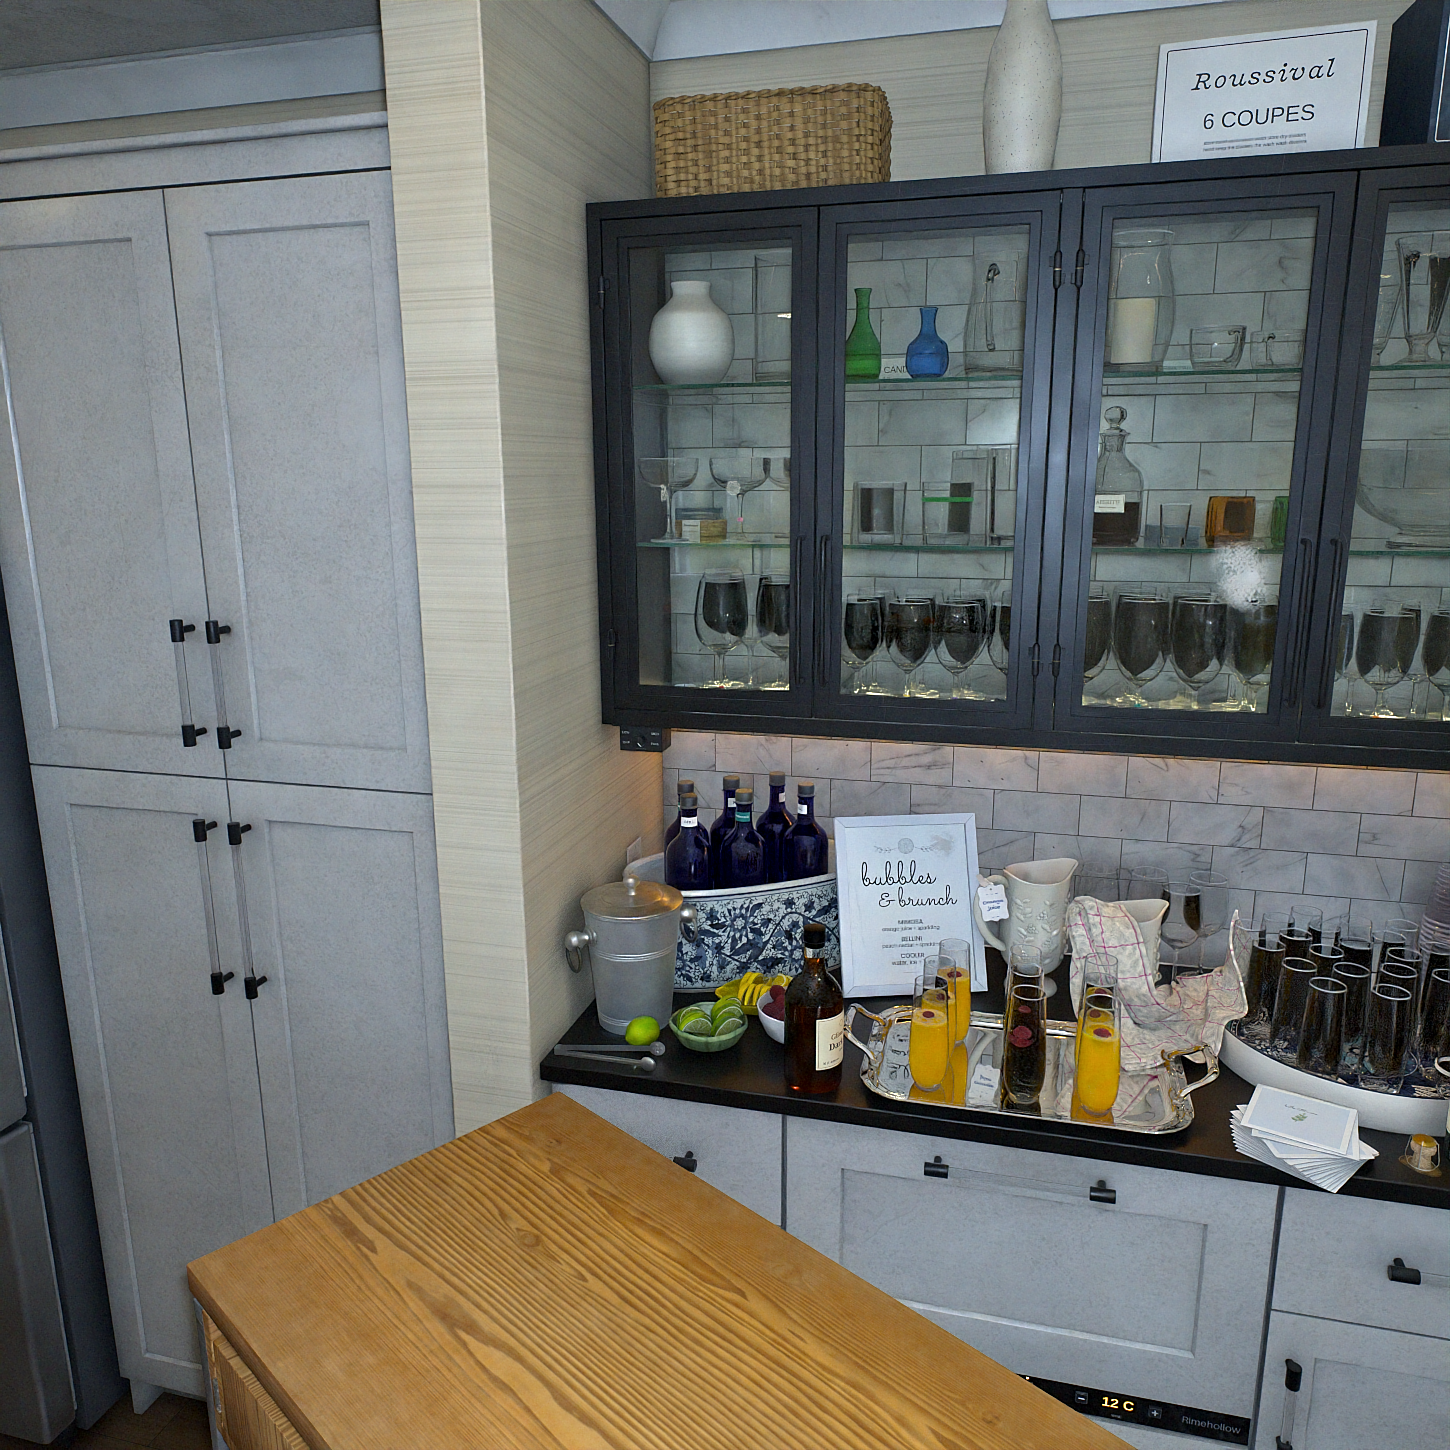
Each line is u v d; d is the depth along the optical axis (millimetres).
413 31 1455
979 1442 1003
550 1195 1349
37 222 1715
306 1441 1045
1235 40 1562
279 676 1786
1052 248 1613
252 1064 1964
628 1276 1213
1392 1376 1558
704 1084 1713
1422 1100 1557
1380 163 1489
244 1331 1139
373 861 1815
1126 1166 1586
